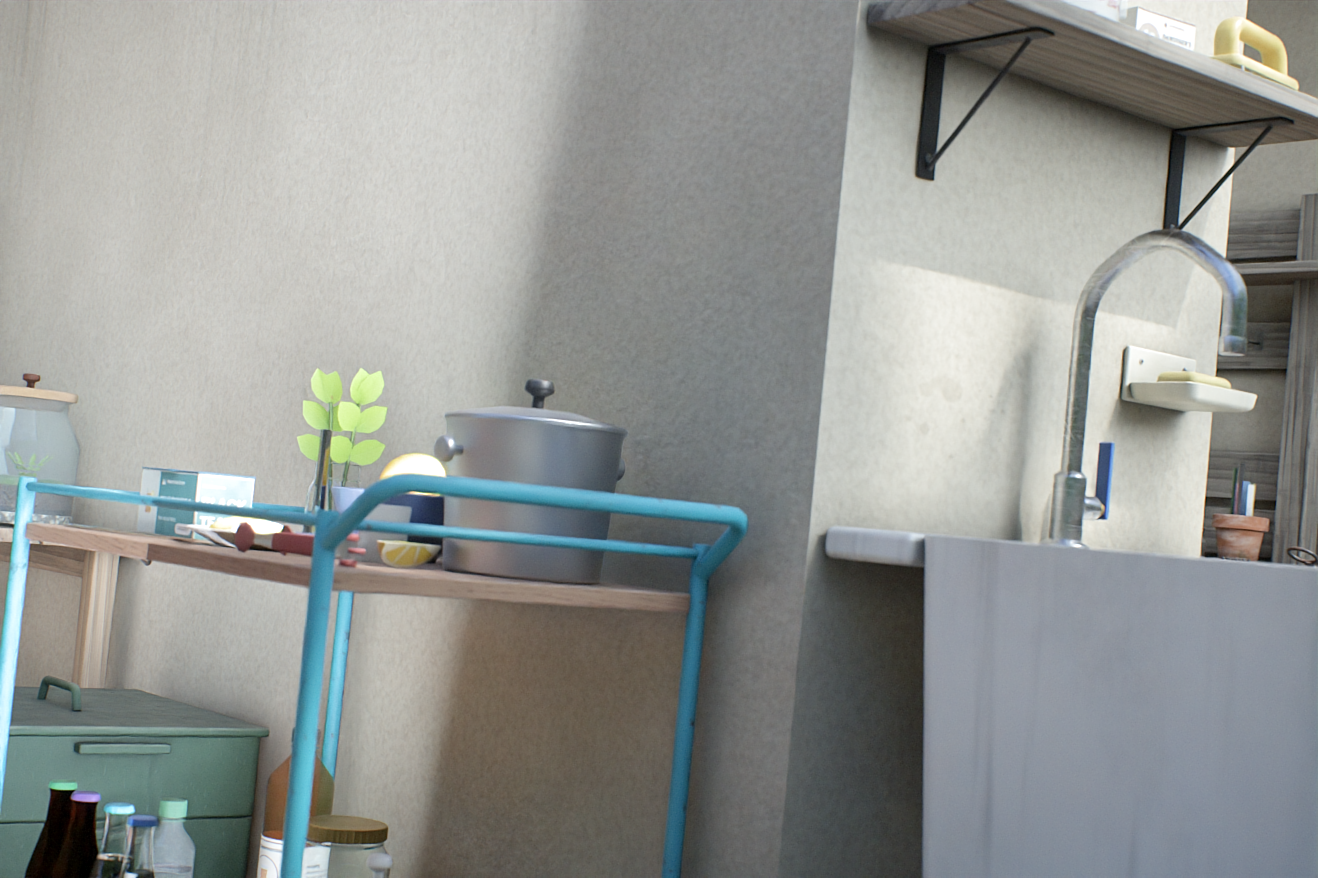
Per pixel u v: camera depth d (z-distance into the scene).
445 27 2.416
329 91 2.631
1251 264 3.982
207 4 2.956
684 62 2.040
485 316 2.282
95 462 3.106
